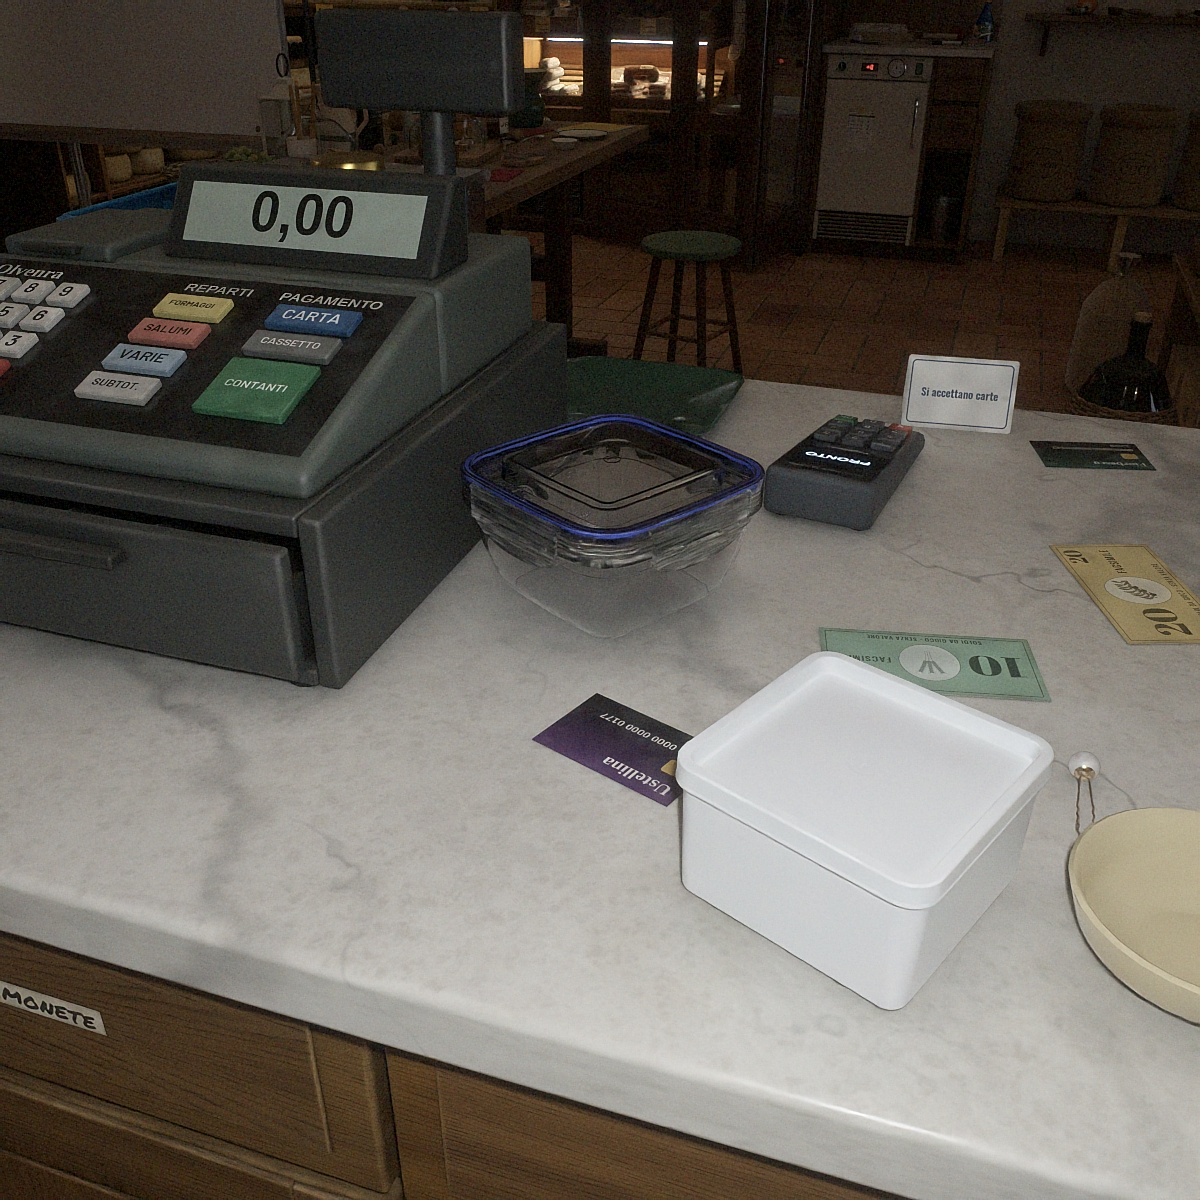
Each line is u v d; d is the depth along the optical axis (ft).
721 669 2.151
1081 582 2.441
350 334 2.184
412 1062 1.712
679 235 12.262
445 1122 1.741
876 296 15.782
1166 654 2.201
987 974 1.515
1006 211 17.099
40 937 1.706
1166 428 3.234
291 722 2.001
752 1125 1.395
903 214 17.248
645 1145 1.612
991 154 18.162
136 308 2.332
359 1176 1.911
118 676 2.124
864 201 17.337
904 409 3.232
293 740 1.956
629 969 1.522
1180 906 1.591
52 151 15.003
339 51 2.483
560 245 12.780
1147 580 2.450
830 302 15.512
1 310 2.345
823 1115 1.348
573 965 1.527
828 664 1.750
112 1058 1.968
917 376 3.206
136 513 2.447
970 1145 1.304
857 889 1.388
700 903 1.627
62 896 1.645
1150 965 1.376
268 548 1.901
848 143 17.027
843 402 3.406
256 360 2.130
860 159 17.079
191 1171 2.054
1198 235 17.773
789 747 1.588
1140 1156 1.286
